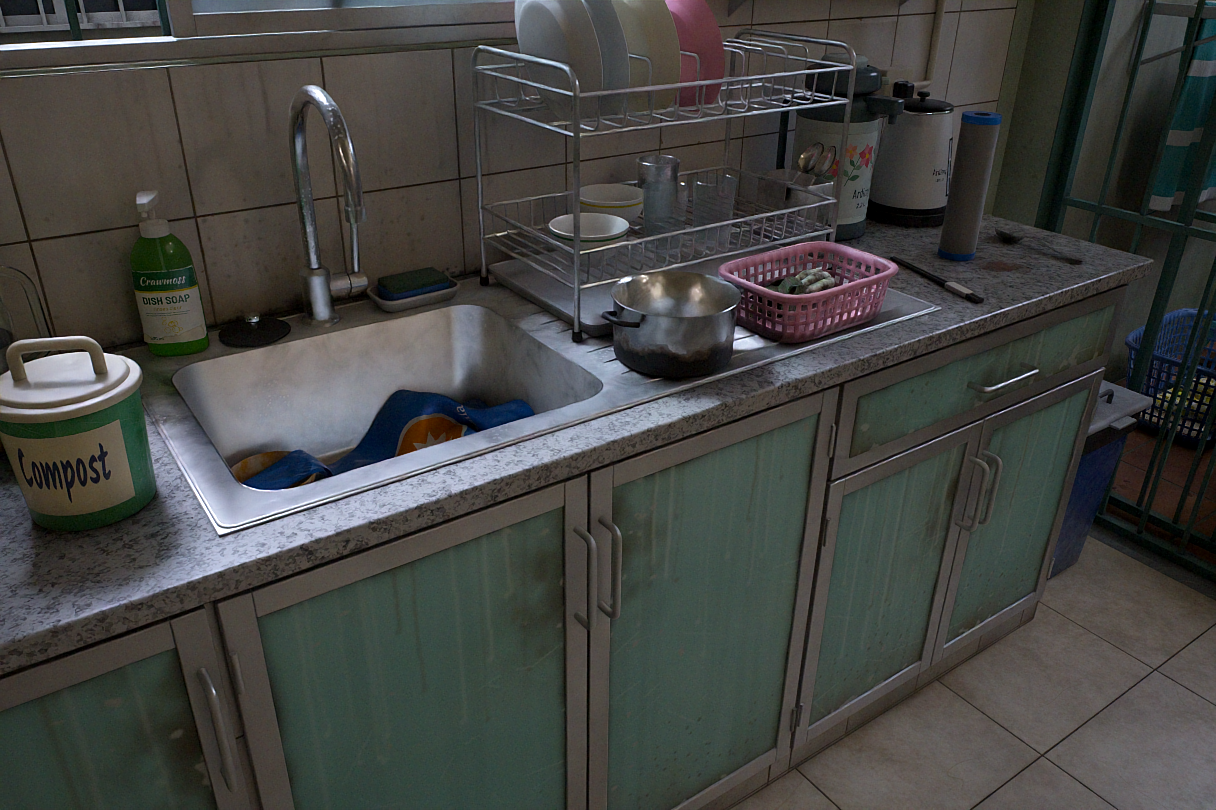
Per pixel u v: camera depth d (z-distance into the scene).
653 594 1.265
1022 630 2.066
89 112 1.173
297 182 1.277
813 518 1.407
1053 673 1.949
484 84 1.460
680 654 1.353
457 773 1.177
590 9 1.233
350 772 1.073
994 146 1.585
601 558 1.171
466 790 1.199
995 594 1.895
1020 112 2.264
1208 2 2.373
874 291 1.371
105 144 1.196
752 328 1.355
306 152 1.267
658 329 1.186
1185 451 2.777
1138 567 2.274
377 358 1.396
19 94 1.125
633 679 1.312
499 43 1.458
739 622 1.408
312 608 0.956
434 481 0.999
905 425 1.452
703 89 1.284
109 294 1.266
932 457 1.547
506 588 1.103
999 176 2.350
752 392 1.196
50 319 1.238
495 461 1.037
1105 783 1.702
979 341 1.484
